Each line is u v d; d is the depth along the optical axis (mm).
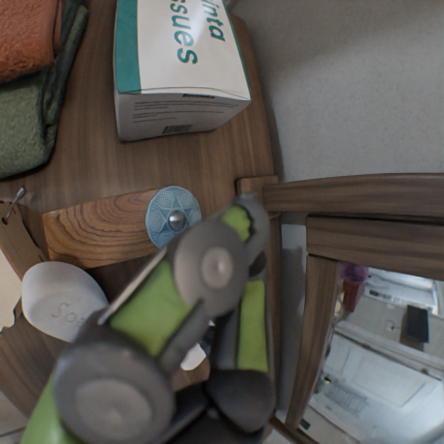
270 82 237
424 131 74
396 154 114
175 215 104
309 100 193
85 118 93
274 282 274
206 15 84
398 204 84
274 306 282
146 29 60
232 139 198
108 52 90
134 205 116
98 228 102
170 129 133
